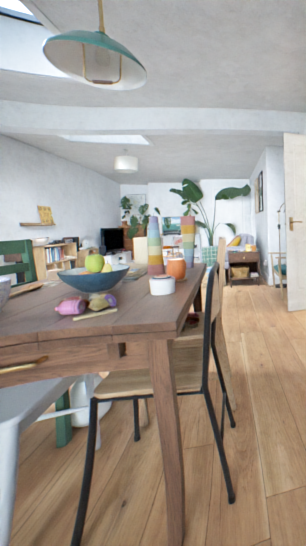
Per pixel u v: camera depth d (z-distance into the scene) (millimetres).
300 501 872
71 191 4970
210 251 4656
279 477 967
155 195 7545
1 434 705
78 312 720
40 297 921
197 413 1347
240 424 1273
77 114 2685
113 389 822
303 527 794
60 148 4051
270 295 3903
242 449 1109
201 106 3019
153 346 717
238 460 1048
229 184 7680
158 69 2165
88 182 5651
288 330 2572
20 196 3699
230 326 2687
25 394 806
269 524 805
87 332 631
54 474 1011
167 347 729
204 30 1741
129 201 7223
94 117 2734
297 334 2469
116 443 1129
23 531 858
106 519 848
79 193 5269
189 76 2336
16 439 726
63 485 967
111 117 2783
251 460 1049
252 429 1238
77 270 1068
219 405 1424
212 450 1099
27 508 915
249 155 5122
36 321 671
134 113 2850
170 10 1537
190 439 1160
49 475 1010
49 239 4281
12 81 2215
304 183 3171
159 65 2108
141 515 848
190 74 2304
